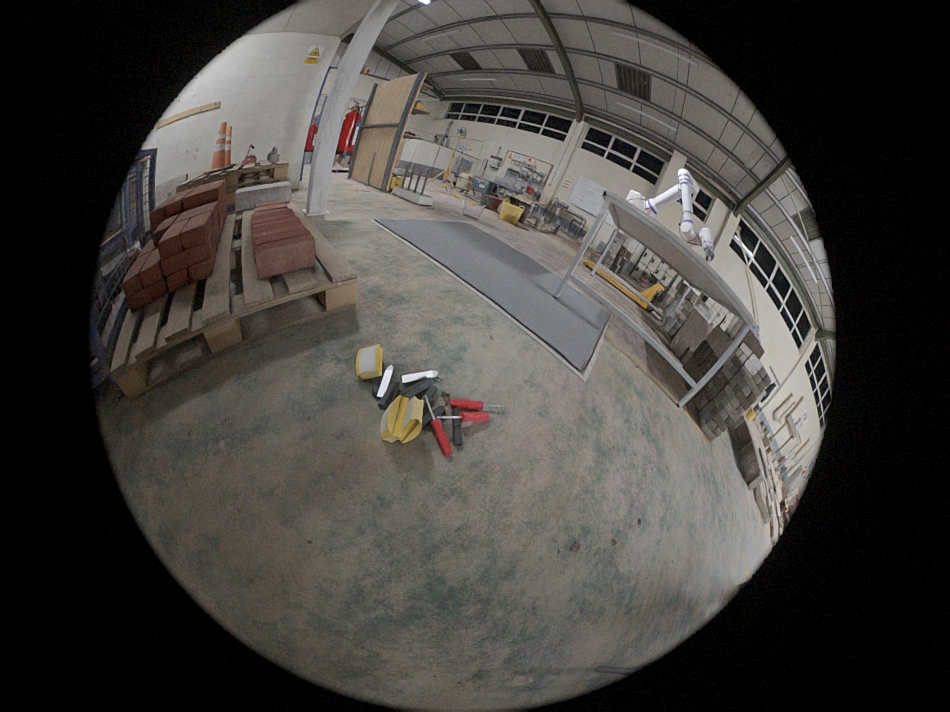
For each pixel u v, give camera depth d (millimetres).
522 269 1754
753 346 820
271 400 447
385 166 2536
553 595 281
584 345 1168
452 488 467
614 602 235
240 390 416
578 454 638
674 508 504
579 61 2332
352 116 1043
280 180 1139
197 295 515
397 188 2610
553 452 622
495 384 762
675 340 1959
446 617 221
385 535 339
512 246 2263
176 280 323
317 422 467
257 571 148
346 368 613
